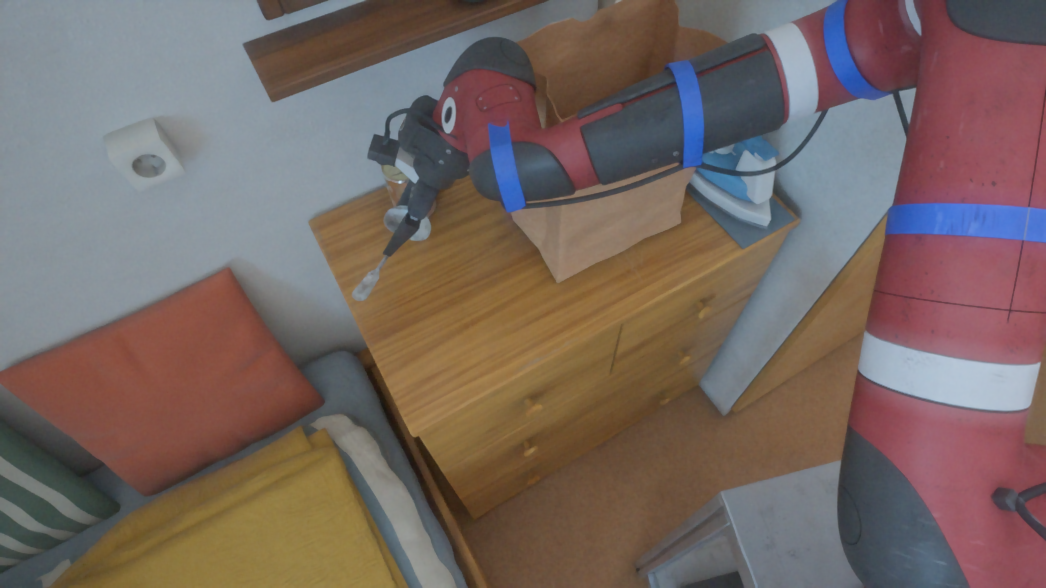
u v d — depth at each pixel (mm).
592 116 556
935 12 375
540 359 895
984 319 357
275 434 1229
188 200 893
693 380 1624
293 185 977
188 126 805
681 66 537
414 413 854
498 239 1010
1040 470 391
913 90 760
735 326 1430
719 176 994
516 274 973
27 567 1098
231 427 1131
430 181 761
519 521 1581
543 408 1092
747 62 517
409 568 1004
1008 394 363
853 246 977
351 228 1025
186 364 1015
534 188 588
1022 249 349
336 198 1049
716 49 541
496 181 590
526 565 1525
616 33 810
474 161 596
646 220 954
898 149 820
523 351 902
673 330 1149
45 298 889
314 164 967
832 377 1782
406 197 888
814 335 1321
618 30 806
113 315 984
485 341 911
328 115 910
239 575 957
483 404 913
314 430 1126
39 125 703
